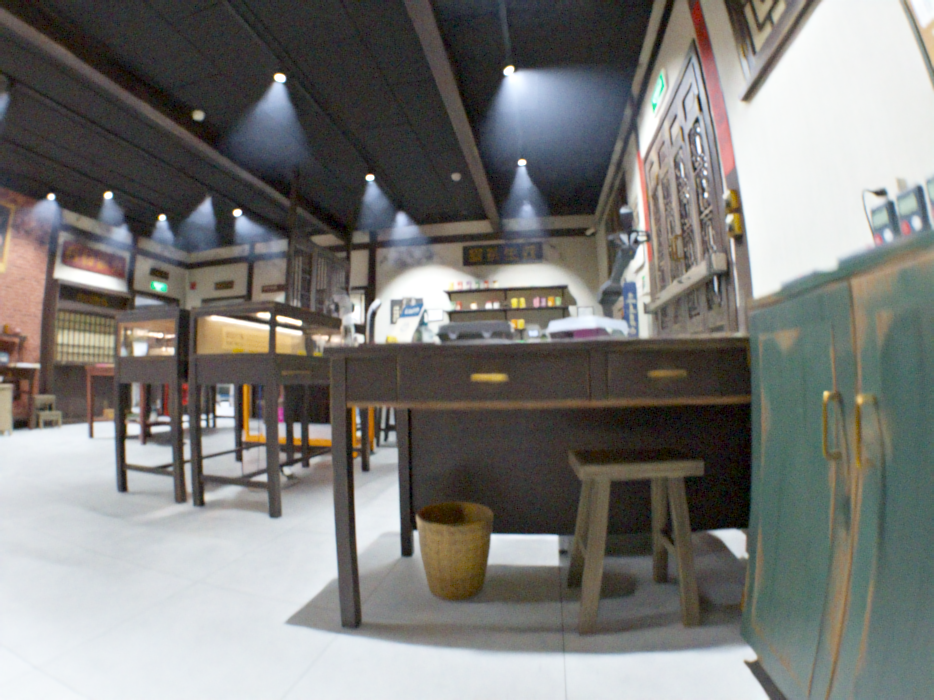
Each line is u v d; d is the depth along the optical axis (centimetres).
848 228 94.7
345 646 97.1
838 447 55.4
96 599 99.8
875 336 47.5
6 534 127.8
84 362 506.8
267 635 98.3
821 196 105.2
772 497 75.0
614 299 185.8
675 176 239.4
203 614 104.0
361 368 110.5
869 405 48.7
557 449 153.9
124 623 91.4
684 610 100.6
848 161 90.8
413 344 106.6
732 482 142.9
